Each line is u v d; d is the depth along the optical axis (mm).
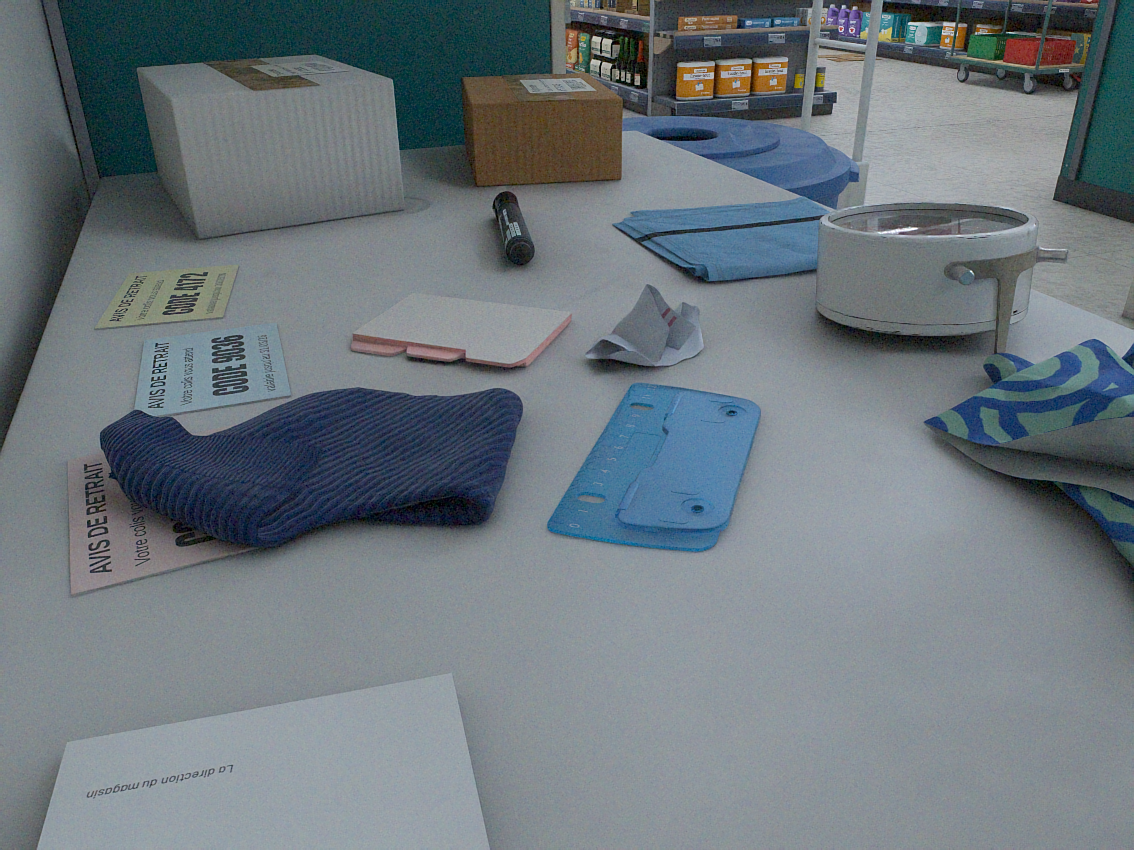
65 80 870
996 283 446
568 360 463
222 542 323
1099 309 2889
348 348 481
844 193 3515
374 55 957
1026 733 241
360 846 205
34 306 602
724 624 282
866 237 454
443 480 332
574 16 7248
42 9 840
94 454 381
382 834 208
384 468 352
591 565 310
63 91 881
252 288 568
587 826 218
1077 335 483
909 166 4746
